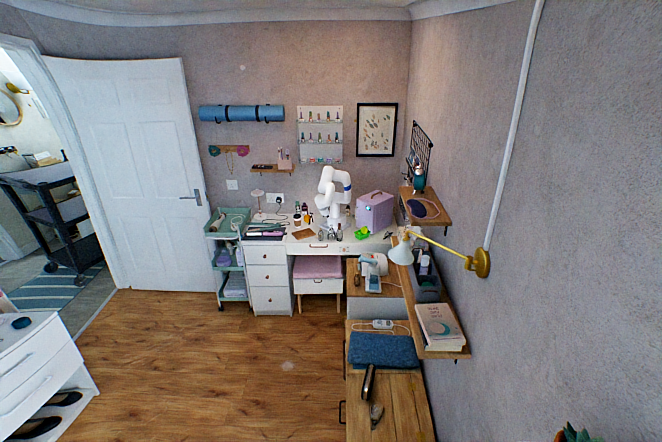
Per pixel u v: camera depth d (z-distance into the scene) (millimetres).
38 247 3922
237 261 2819
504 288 977
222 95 2546
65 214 3198
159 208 2826
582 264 642
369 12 2250
